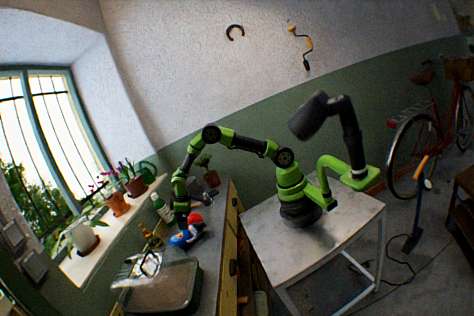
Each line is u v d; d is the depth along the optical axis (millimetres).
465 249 447
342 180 306
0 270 123
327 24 1075
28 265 217
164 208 936
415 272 656
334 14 1045
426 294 482
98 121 1203
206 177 1238
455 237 574
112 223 809
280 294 499
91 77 1100
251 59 1171
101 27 977
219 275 528
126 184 1103
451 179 946
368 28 1057
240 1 1042
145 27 1082
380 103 1237
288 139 1332
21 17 295
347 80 1196
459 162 980
